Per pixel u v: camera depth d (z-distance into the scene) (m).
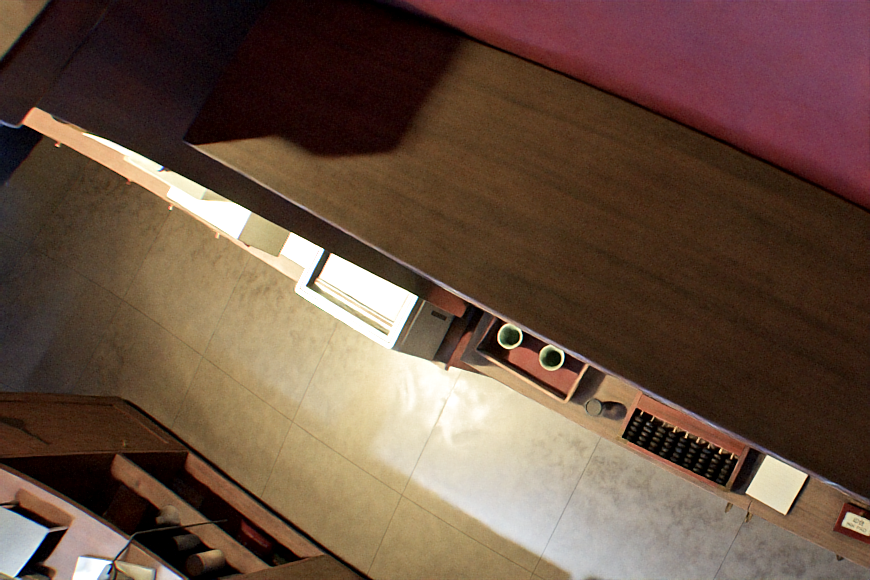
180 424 2.523
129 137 0.596
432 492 2.493
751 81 0.472
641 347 0.571
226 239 2.629
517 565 2.459
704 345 0.571
